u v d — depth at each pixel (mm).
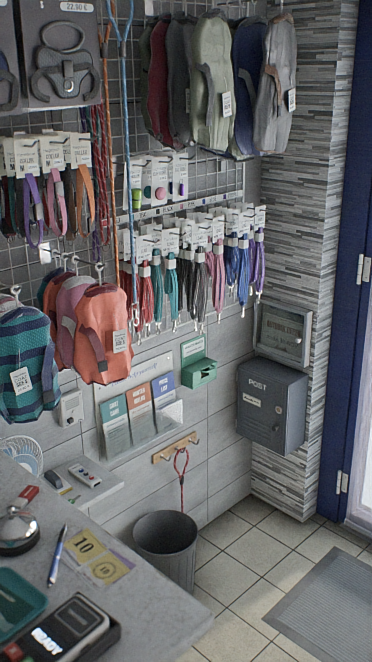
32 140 1394
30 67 1350
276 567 2460
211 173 2077
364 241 2200
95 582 973
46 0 1331
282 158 2224
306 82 2070
